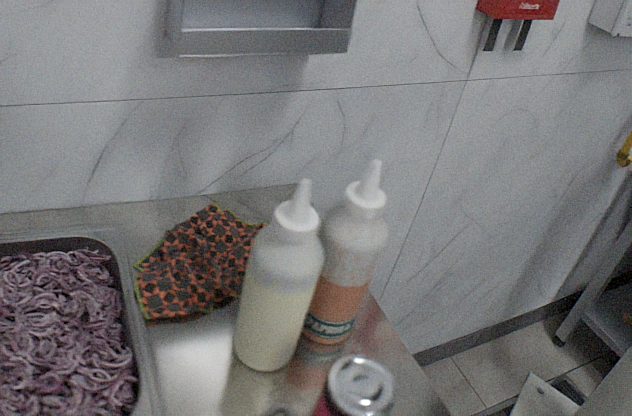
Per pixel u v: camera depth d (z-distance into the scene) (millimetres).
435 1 833
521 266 1436
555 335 1664
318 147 894
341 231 545
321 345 608
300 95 826
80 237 720
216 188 858
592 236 1542
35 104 682
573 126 1173
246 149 840
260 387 547
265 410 522
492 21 902
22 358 541
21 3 612
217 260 697
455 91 953
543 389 1446
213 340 597
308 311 602
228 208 824
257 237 529
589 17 998
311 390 550
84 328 610
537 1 849
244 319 550
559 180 1272
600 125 1223
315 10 758
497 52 945
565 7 959
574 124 1171
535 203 1279
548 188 1269
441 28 866
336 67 825
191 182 834
